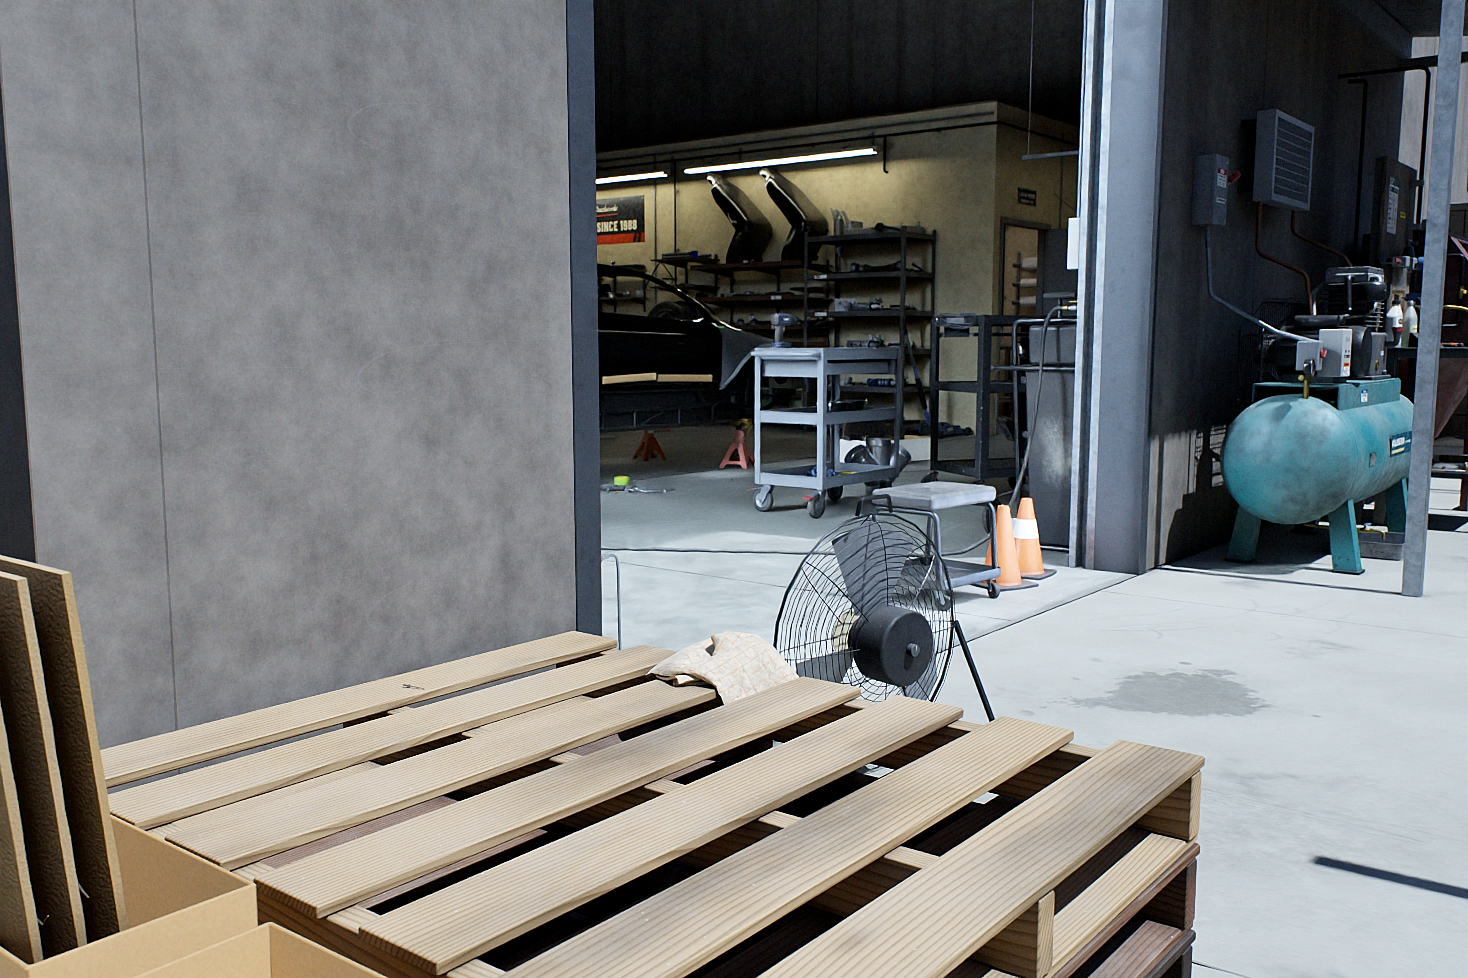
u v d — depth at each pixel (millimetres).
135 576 1824
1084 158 4940
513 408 2362
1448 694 3298
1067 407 5317
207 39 1848
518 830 1452
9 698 1044
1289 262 6258
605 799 1566
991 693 3300
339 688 2109
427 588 2237
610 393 7991
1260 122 5449
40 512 1716
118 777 1625
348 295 2065
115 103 1752
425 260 2179
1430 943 1939
